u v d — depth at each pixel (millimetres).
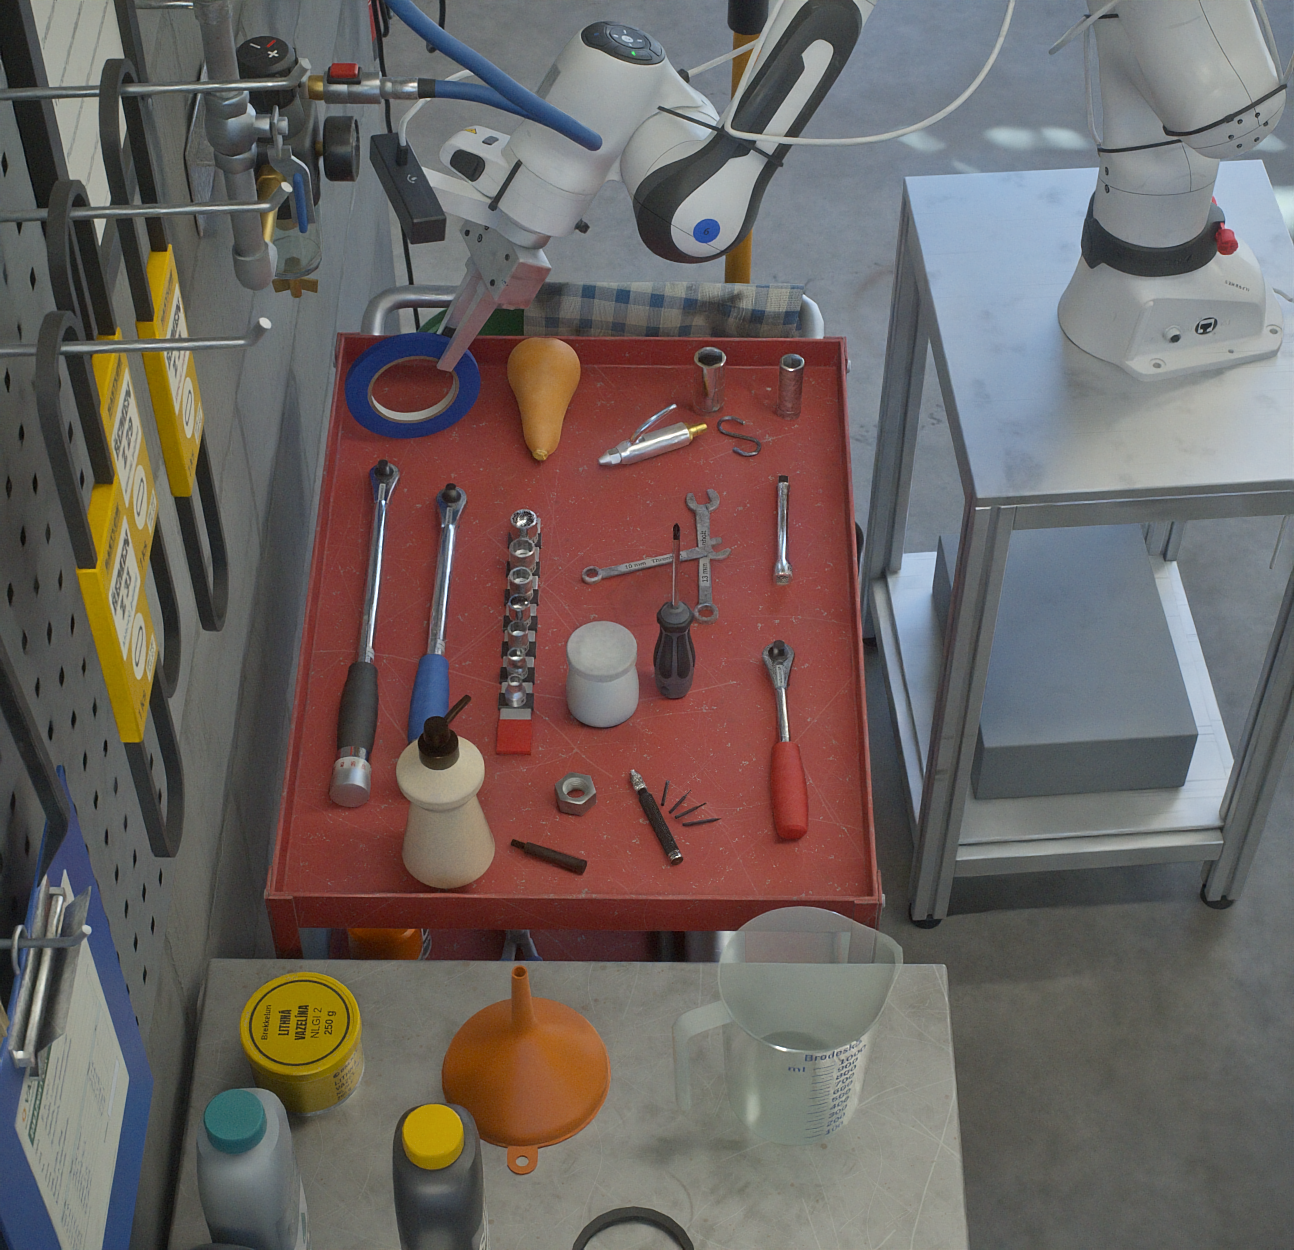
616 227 3752
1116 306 2451
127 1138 1444
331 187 2680
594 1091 1808
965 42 4052
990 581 2469
